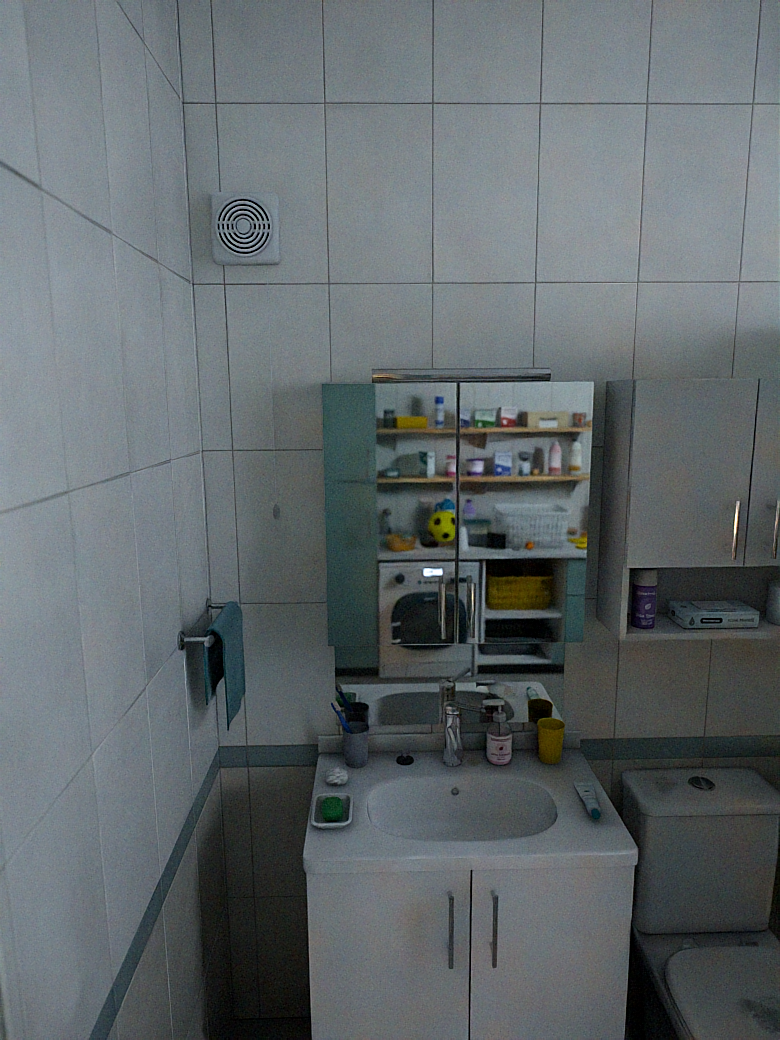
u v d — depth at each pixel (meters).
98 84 1.112
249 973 2.023
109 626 1.128
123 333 1.208
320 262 1.681
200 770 1.693
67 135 0.995
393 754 1.884
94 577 1.071
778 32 1.616
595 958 1.530
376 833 1.543
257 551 1.803
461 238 1.679
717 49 1.620
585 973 1.536
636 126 1.645
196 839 1.649
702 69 1.626
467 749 1.900
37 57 0.908
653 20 1.606
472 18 1.596
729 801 1.764
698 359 1.744
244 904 1.983
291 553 1.806
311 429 1.751
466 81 1.619
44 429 0.915
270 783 1.920
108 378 1.138
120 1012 1.156
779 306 1.727
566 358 1.736
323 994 1.529
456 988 1.535
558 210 1.674
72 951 0.978
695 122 1.646
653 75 1.626
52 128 0.948
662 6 1.601
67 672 0.974
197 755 1.667
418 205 1.664
